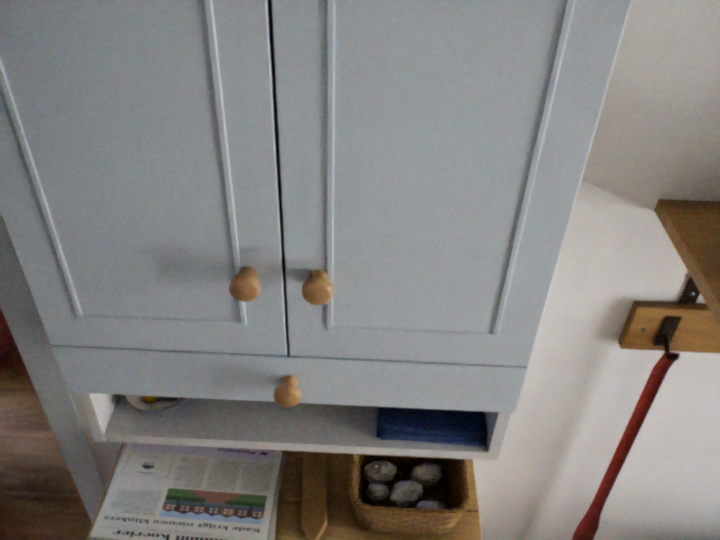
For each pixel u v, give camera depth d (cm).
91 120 62.7
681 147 83.7
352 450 97.0
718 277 75.8
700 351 103.9
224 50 57.9
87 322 79.8
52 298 77.5
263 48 57.6
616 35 55.7
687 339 102.3
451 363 82.3
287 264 72.9
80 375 86.0
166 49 58.0
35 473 213.2
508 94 59.4
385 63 58.0
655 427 118.9
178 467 117.1
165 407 99.2
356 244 70.8
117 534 107.1
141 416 99.6
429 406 87.2
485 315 76.5
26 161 65.6
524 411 117.5
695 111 80.6
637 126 82.1
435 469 115.7
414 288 74.4
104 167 65.9
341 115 61.3
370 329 78.4
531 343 79.1
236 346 81.4
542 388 113.5
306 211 68.3
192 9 55.7
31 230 71.3
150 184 67.0
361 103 60.5
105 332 80.8
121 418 99.2
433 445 96.8
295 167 65.1
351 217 68.6
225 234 70.6
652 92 79.3
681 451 123.0
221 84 59.9
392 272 73.0
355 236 70.1
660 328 101.1
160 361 83.7
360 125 61.9
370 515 105.5
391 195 66.7
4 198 68.8
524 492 133.5
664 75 77.9
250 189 66.9
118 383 86.7
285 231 70.0
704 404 114.4
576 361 108.9
